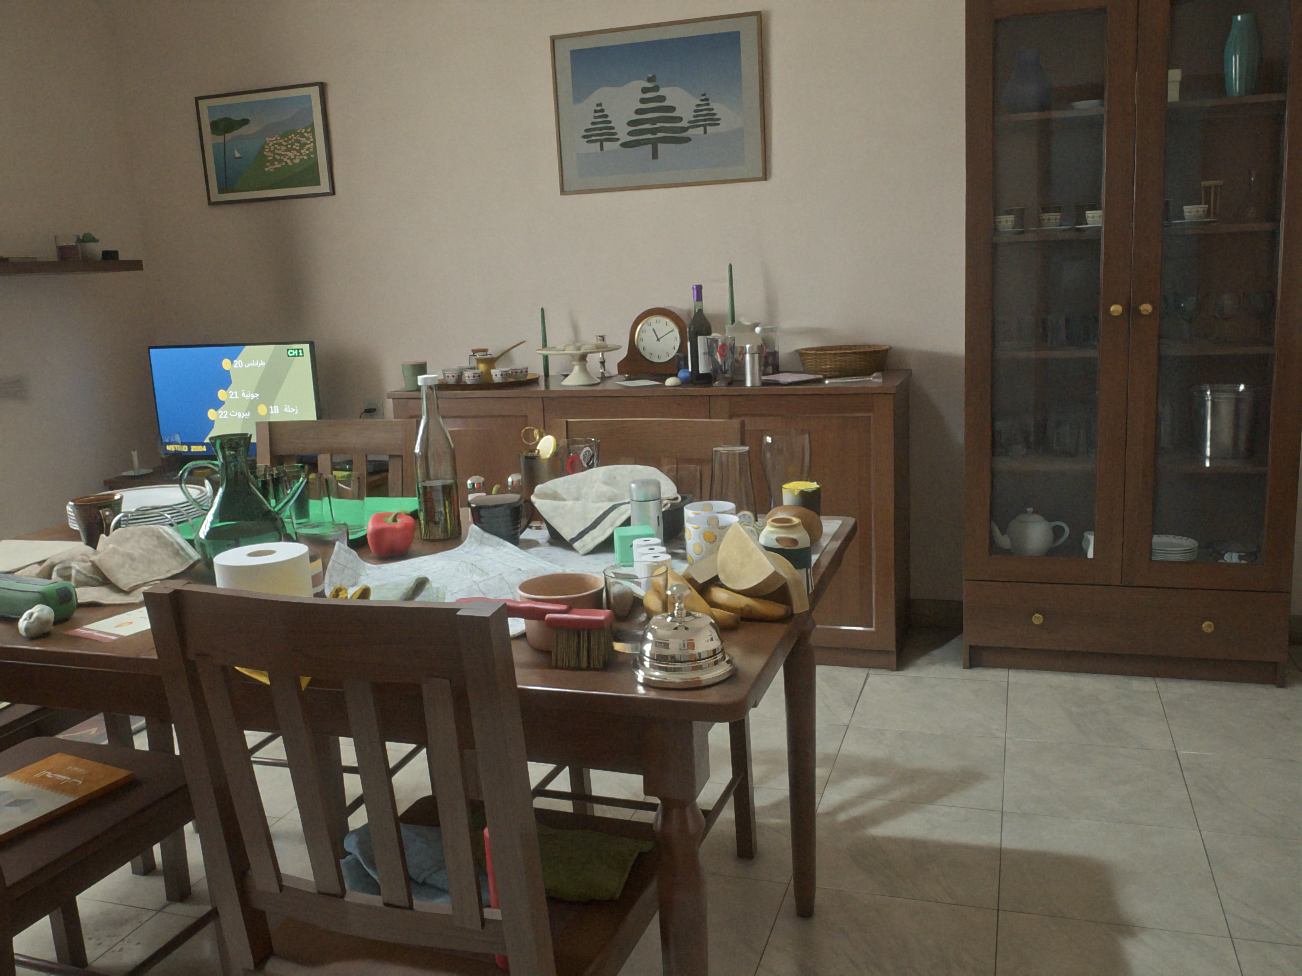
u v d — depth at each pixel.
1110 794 2.532
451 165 3.967
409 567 1.804
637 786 2.691
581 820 1.589
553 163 3.849
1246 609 3.049
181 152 4.305
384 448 2.469
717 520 1.701
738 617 1.438
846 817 2.491
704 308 3.783
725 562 1.522
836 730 2.954
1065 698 3.086
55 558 1.755
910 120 3.464
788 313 3.698
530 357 4.017
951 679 3.267
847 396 3.218
